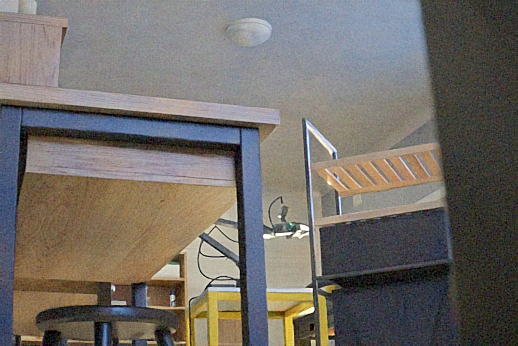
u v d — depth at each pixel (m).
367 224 2.191
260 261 1.367
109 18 5.156
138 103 1.355
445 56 0.144
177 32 5.390
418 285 2.155
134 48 5.565
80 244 1.757
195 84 6.164
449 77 0.142
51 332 1.631
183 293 7.627
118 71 5.882
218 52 5.694
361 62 5.944
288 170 8.121
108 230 1.659
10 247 1.224
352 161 2.254
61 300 2.367
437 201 2.136
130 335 1.726
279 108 6.671
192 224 1.643
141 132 1.363
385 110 6.807
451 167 0.140
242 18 5.262
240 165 1.416
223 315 3.618
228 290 3.204
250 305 1.336
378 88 6.386
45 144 1.332
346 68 6.028
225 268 8.139
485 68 0.132
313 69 6.021
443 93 0.144
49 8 4.980
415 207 2.153
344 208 8.234
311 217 2.247
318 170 2.294
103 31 5.311
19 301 2.369
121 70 5.869
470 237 0.133
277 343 8.083
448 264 2.156
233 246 8.244
